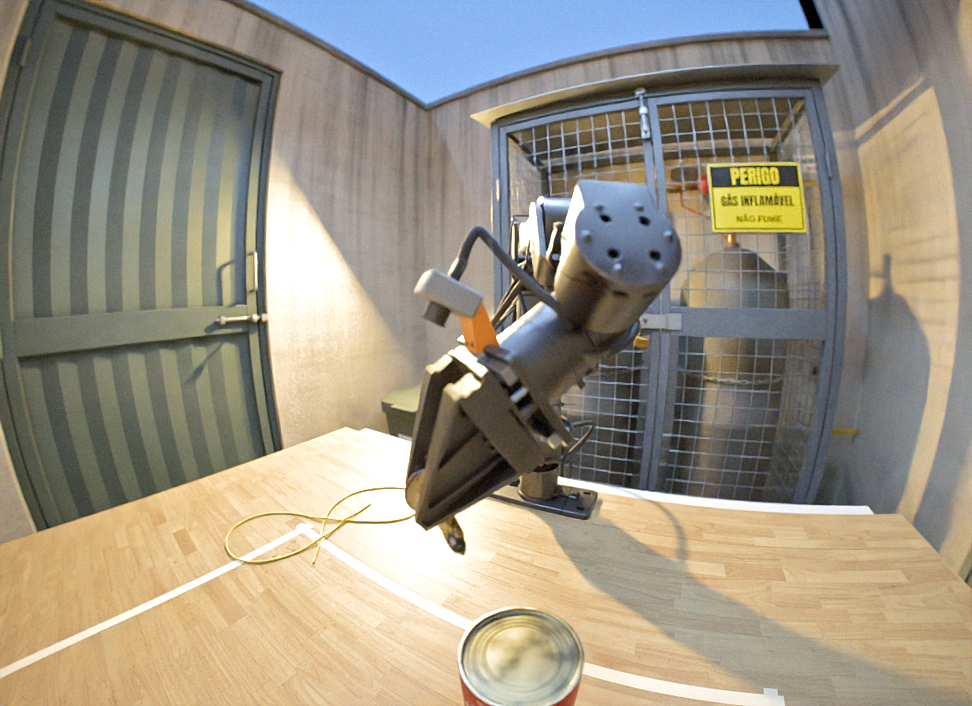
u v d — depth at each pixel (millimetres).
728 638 210
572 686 131
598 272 150
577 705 177
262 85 952
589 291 166
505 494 515
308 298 1250
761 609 230
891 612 155
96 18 386
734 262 865
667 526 408
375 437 772
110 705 91
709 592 275
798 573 259
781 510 386
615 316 176
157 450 747
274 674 181
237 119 917
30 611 117
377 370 1605
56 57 344
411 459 230
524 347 209
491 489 187
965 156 344
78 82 419
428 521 191
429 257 1881
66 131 433
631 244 156
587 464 1090
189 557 293
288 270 1160
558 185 1485
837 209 589
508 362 174
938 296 512
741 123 928
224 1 695
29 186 381
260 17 837
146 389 733
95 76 457
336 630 247
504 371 176
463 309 195
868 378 880
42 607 129
